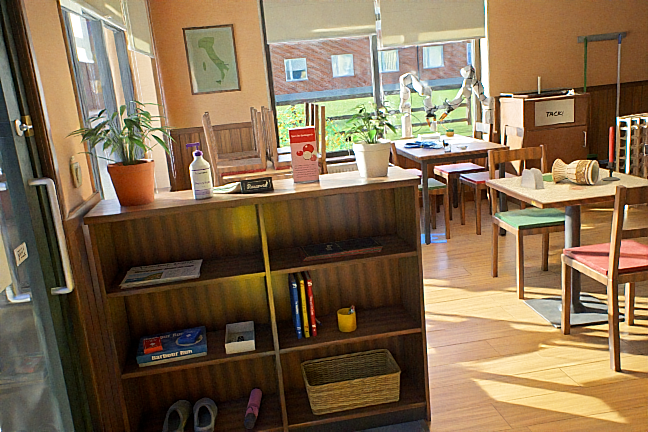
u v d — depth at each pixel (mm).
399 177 2284
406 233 2442
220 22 5541
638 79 6345
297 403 2553
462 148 4859
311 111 5190
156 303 2483
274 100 5930
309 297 2370
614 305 2699
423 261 4518
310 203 2499
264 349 2333
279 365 2329
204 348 2317
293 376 2657
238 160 4952
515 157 3909
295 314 2379
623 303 3471
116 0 3429
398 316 2525
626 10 6159
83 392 2014
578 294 3375
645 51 6289
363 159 2323
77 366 1982
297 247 2523
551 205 2891
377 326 2446
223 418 2493
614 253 2638
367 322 2493
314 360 2623
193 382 2586
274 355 2418
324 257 2337
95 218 2084
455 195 6035
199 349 2314
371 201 2541
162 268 2341
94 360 2068
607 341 3041
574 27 6108
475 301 3683
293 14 5595
